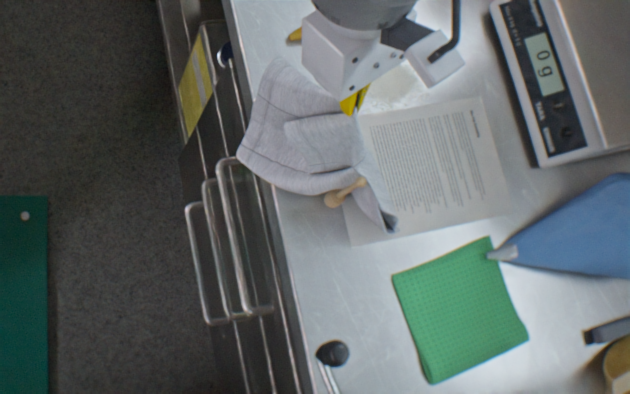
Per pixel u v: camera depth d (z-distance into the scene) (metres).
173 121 1.873
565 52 1.018
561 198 1.005
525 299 0.944
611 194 0.934
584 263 0.920
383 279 0.930
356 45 0.664
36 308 1.649
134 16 1.963
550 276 0.960
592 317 0.946
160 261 1.741
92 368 1.628
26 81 1.858
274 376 1.084
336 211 0.955
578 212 0.939
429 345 0.896
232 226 1.087
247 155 0.963
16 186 1.758
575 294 0.955
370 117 1.010
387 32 0.638
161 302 1.706
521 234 0.956
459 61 0.610
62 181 1.779
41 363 1.605
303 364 0.901
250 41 1.027
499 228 0.976
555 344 0.925
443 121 1.023
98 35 1.930
